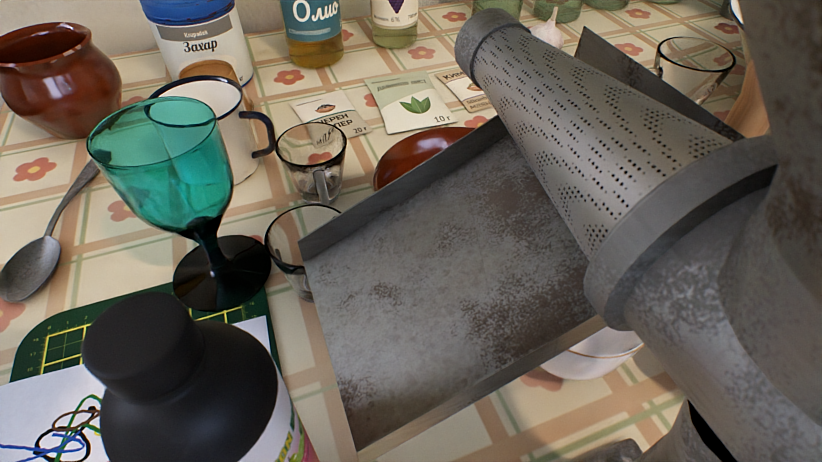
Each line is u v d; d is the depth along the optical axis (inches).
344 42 27.13
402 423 7.86
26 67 17.69
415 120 21.43
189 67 20.58
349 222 11.33
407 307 9.85
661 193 5.13
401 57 25.91
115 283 15.34
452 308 9.43
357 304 10.39
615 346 13.01
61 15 25.00
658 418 12.39
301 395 12.79
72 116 19.26
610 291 5.61
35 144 20.42
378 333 9.79
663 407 12.60
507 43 8.65
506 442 11.97
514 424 12.28
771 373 3.98
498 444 11.93
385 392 9.04
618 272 5.42
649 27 28.62
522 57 8.19
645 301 5.43
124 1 25.59
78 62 18.80
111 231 16.92
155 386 4.63
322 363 13.44
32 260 15.73
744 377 4.47
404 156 17.24
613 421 12.34
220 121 16.58
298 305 14.78
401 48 26.64
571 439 12.02
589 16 29.68
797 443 4.11
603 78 7.20
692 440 5.87
